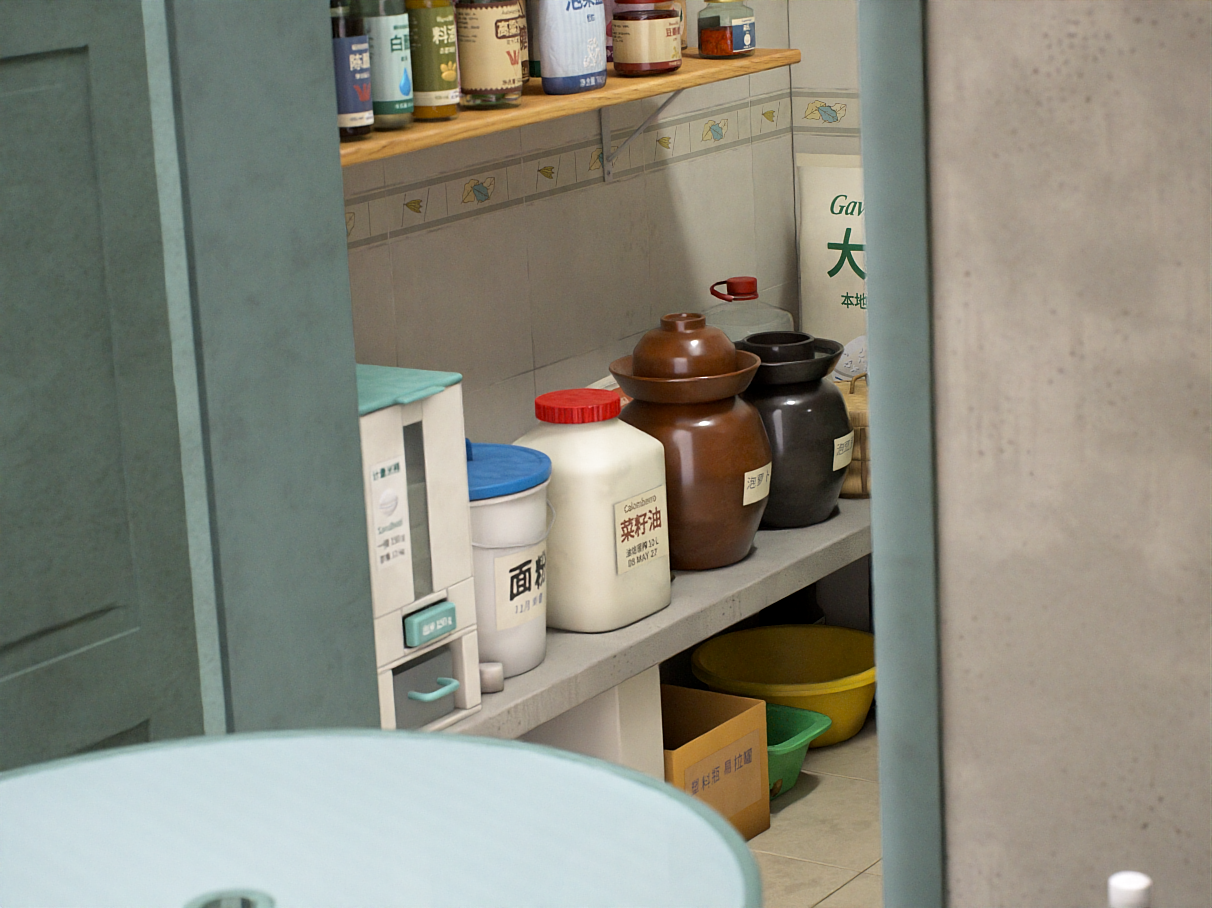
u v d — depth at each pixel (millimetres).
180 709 3035
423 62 3707
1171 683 2462
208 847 2281
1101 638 2490
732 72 4244
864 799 4408
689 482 4153
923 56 2453
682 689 4345
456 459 3565
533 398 4406
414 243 4123
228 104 3077
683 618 4015
